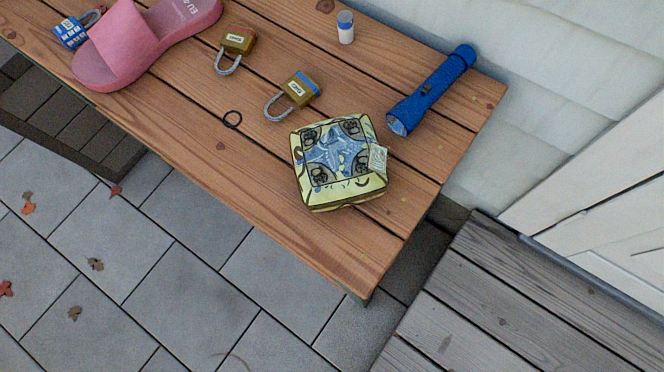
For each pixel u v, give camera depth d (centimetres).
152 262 141.3
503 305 93.1
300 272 135.4
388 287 131.1
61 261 144.4
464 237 99.2
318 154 47.3
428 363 90.4
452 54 55.3
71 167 157.2
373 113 57.3
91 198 152.0
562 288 93.2
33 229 151.1
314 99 59.0
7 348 135.8
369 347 125.5
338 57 61.5
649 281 79.3
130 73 61.0
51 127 117.7
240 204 54.4
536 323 91.2
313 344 127.4
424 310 94.3
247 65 62.2
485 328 91.9
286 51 62.3
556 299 92.6
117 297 138.1
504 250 97.3
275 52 62.5
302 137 48.7
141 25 58.3
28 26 68.7
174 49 64.4
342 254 50.8
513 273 95.3
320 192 46.2
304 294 132.8
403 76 58.9
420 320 93.6
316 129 48.8
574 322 90.6
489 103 56.1
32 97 108.4
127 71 60.4
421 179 53.3
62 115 118.4
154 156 155.6
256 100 59.8
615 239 72.5
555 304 92.2
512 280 94.8
